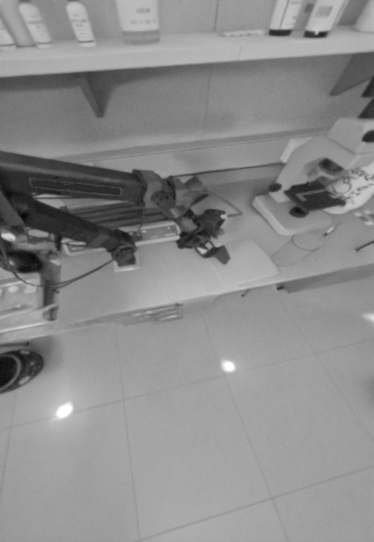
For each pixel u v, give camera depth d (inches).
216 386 42.27
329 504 32.39
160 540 30.56
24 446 37.19
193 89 19.75
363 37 13.18
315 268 22.62
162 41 13.67
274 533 30.76
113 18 14.51
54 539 30.79
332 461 35.31
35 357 42.35
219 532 30.91
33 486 34.15
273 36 14.16
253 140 24.94
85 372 44.27
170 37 14.77
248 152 26.53
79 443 37.30
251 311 51.95
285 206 26.57
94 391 42.13
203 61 12.58
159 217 24.29
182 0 14.37
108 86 18.17
